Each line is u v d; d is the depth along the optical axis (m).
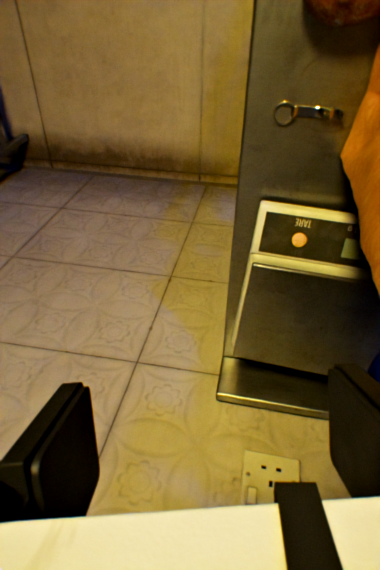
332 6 0.358
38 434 0.083
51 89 1.370
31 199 1.358
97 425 0.674
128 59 1.265
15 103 1.425
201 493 0.588
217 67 1.231
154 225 1.228
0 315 0.891
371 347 0.578
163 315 0.895
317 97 0.449
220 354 0.803
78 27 1.233
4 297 0.941
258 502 0.550
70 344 0.822
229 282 0.640
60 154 1.518
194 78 1.263
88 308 0.912
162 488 0.593
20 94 1.401
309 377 0.716
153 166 1.475
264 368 0.730
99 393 0.726
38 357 0.794
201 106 1.312
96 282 0.991
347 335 0.573
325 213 0.509
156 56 1.244
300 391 0.691
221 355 0.801
